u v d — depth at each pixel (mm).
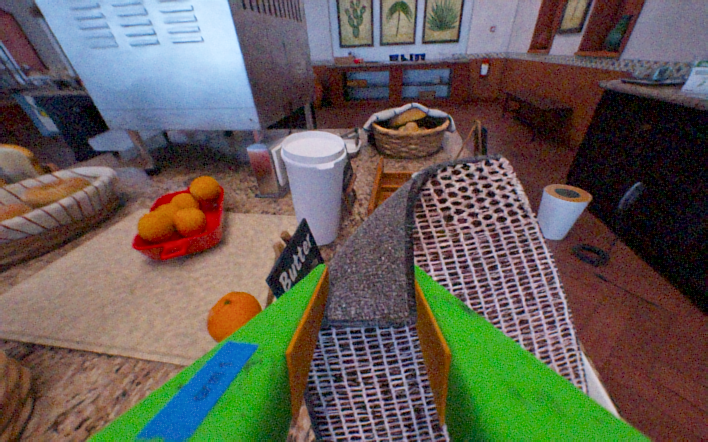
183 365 277
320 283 104
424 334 87
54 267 415
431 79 5832
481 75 5738
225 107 576
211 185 495
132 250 444
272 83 633
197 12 482
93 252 444
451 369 62
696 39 1929
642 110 1634
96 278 390
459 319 75
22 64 6791
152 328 314
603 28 3056
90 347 297
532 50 4350
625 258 1646
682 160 1379
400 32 5708
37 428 236
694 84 1392
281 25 664
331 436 141
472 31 5455
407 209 125
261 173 566
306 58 834
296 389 68
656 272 1539
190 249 407
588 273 1554
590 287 1467
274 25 630
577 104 3223
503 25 5328
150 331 311
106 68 566
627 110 1737
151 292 363
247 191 624
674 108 1432
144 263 415
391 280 112
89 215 497
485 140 572
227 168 756
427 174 143
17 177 628
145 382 266
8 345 307
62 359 290
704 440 898
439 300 87
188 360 279
